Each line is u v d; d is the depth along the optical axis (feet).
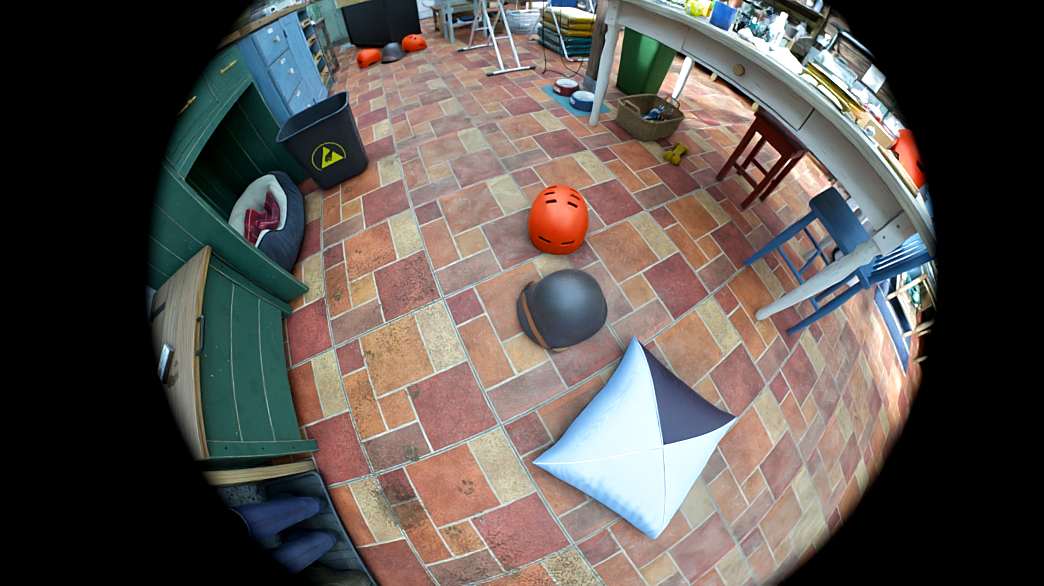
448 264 3.045
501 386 2.464
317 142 2.773
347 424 2.098
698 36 1.951
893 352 2.644
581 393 2.475
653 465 1.788
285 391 1.892
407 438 2.132
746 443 2.187
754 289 3.147
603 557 1.653
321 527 1.449
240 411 1.185
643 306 2.948
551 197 2.895
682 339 2.777
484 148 4.054
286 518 1.018
